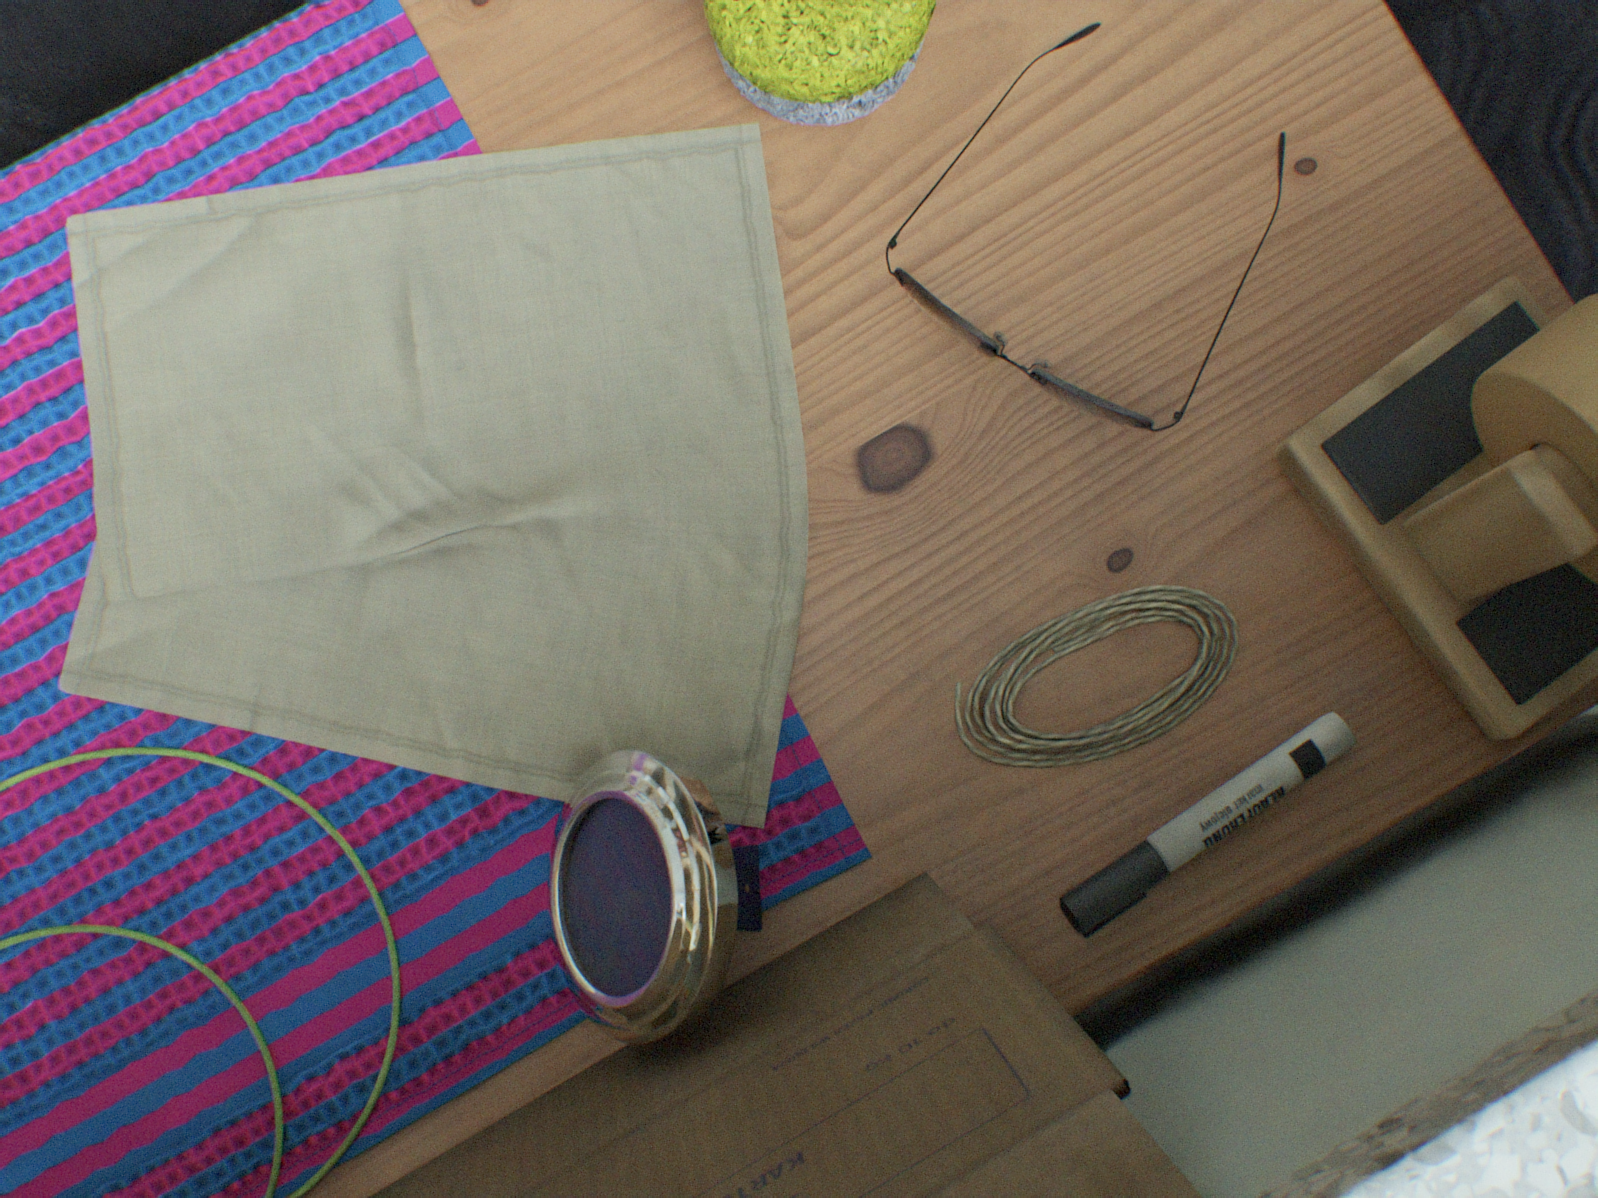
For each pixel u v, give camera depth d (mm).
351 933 857
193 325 885
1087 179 898
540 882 860
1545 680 837
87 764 865
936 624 875
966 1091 629
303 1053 851
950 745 869
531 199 893
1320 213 896
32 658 870
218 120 896
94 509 877
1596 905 629
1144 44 905
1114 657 874
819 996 781
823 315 890
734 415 884
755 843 862
